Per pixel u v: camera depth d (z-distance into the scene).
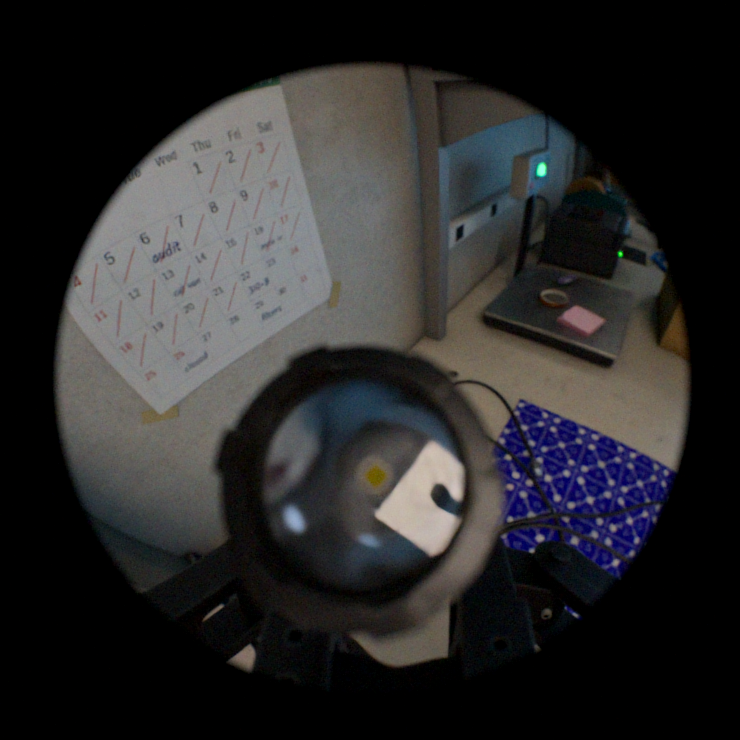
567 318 0.587
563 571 0.055
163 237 0.246
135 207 0.214
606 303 0.620
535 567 0.059
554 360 0.585
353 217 0.411
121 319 0.246
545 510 0.388
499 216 0.795
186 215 0.252
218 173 0.255
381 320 0.572
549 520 0.378
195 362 0.324
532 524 0.373
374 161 0.392
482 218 0.640
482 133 0.557
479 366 0.608
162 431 0.325
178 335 0.296
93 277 0.211
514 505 0.403
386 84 0.338
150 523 0.355
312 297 0.417
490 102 0.311
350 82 0.301
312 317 0.435
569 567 0.055
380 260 0.496
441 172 0.425
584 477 0.408
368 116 0.347
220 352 0.344
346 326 0.501
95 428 0.261
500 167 0.680
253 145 0.266
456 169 0.545
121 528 0.320
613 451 0.426
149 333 0.272
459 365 0.620
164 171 0.218
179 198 0.240
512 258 0.921
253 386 0.405
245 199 0.288
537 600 0.057
